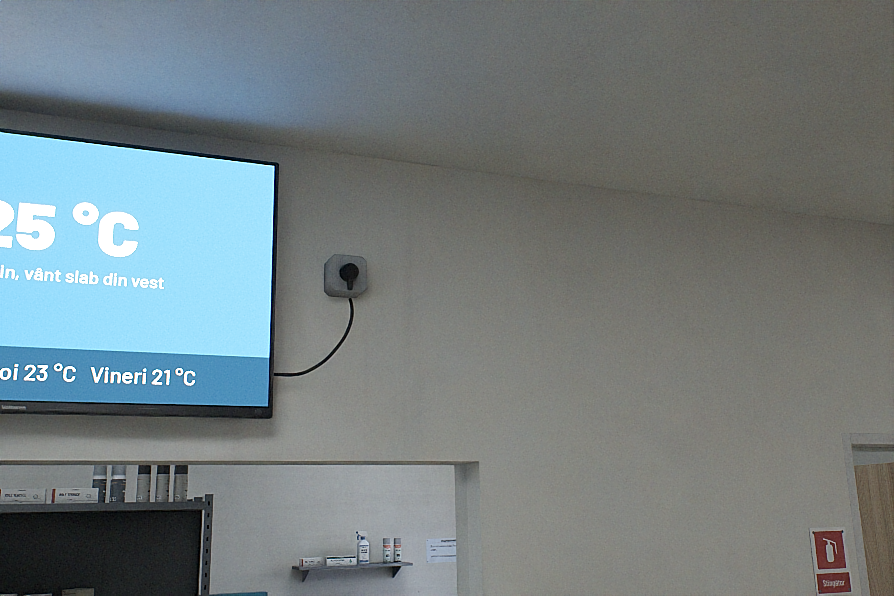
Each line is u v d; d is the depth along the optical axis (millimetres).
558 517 2054
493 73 1704
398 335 2011
